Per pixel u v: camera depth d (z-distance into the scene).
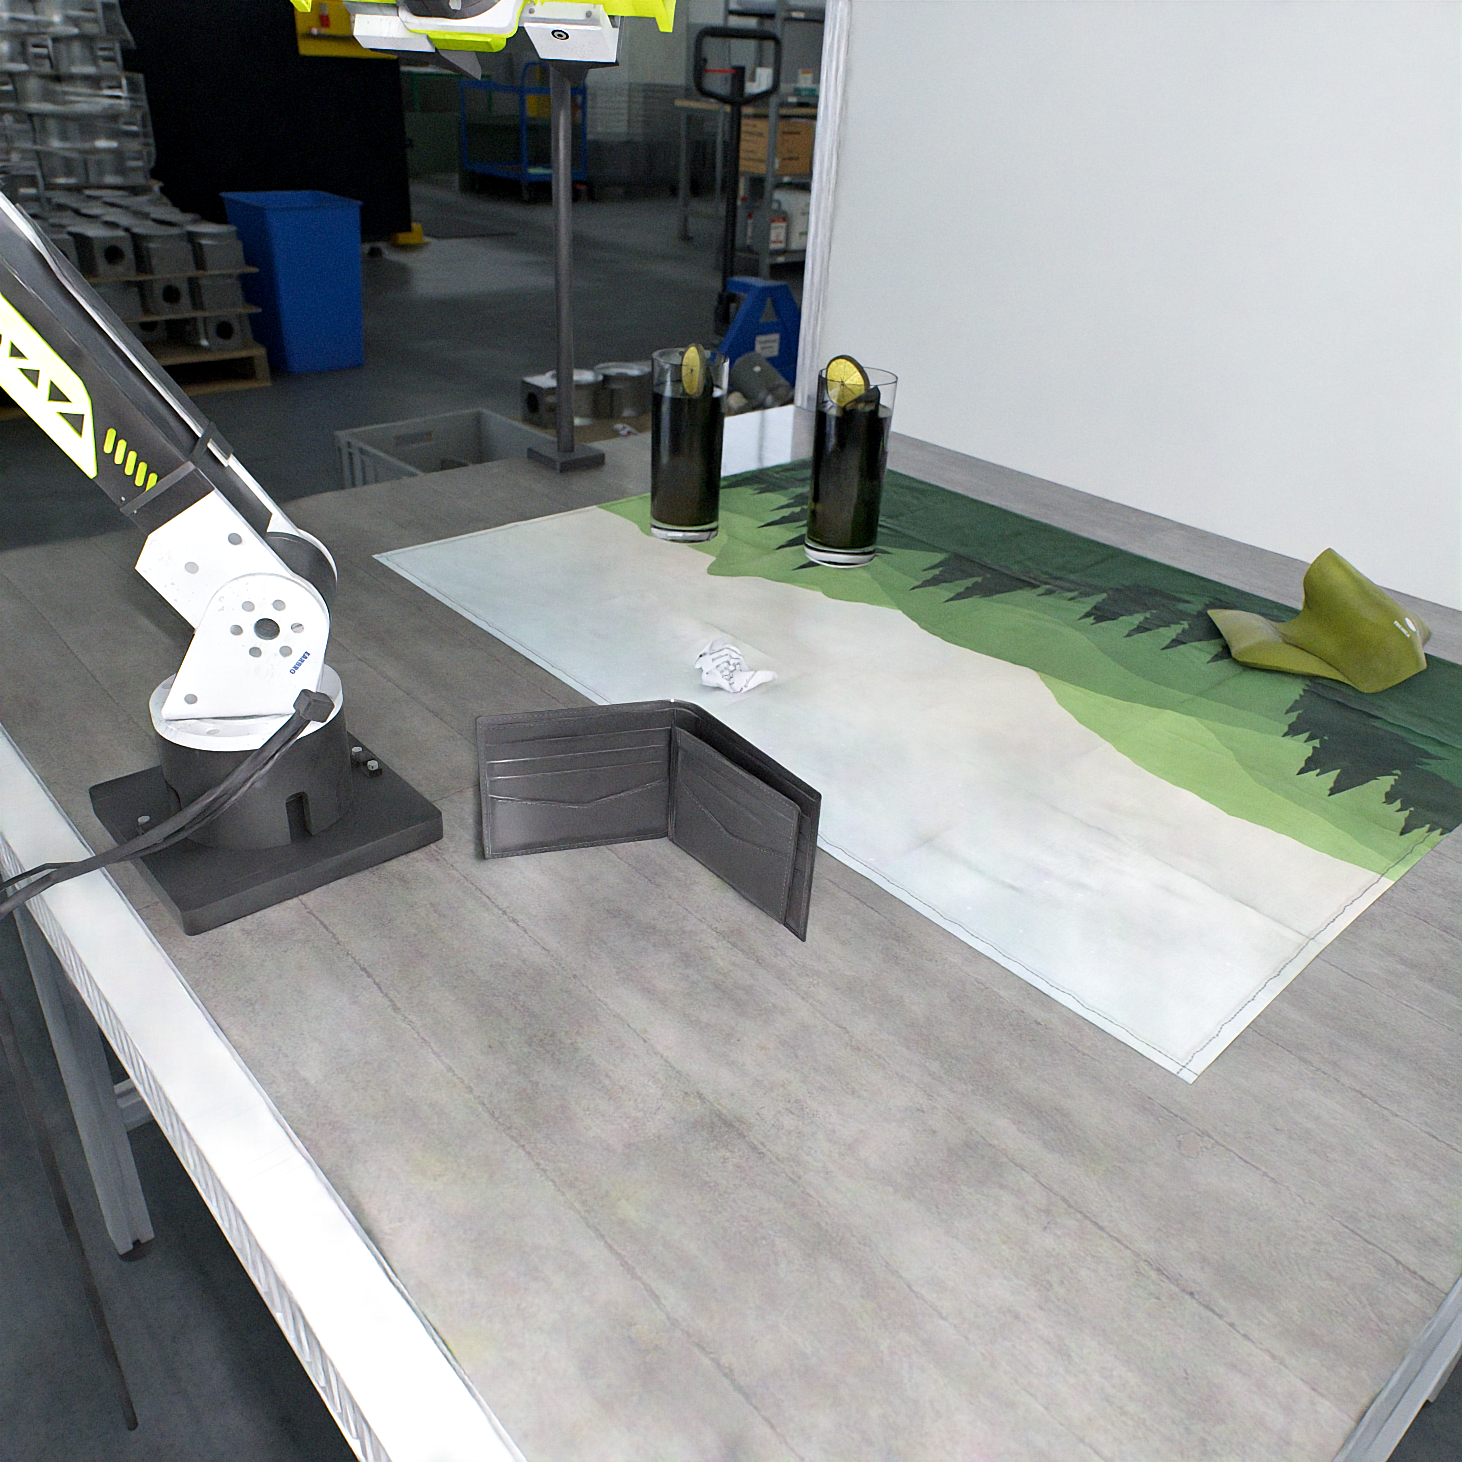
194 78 6.039
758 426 1.430
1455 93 0.928
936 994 0.578
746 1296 0.434
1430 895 0.669
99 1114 1.222
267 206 4.303
